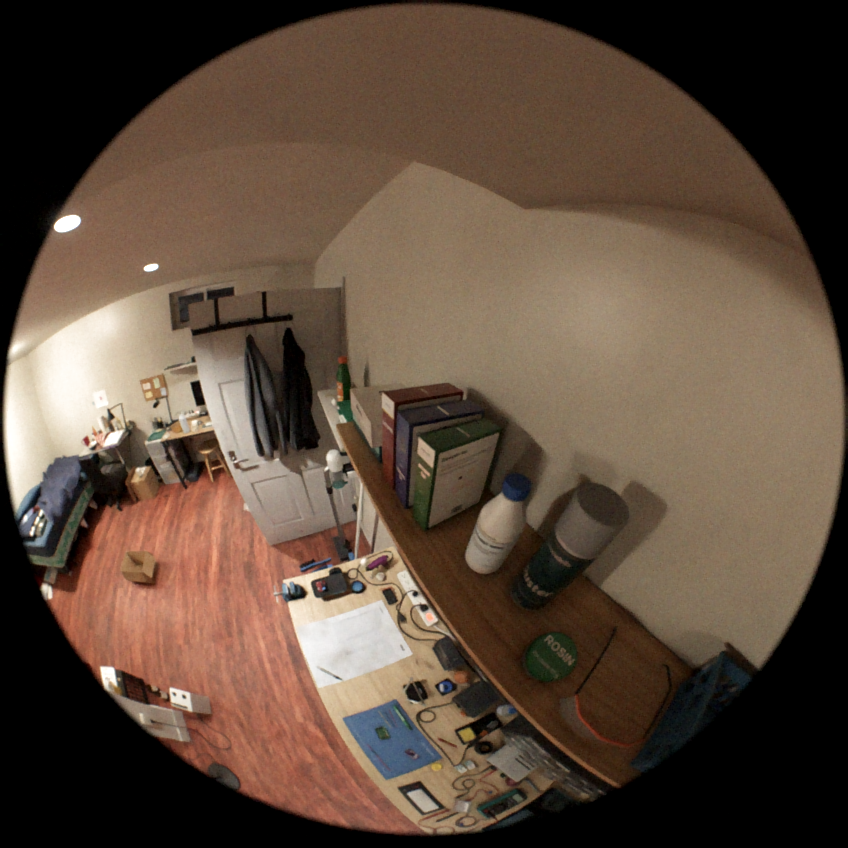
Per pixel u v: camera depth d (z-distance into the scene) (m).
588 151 0.090
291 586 0.821
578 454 0.297
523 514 0.263
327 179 0.517
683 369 0.158
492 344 0.404
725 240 0.064
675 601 0.147
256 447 1.294
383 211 0.655
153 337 1.572
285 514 1.708
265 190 0.490
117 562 0.793
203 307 0.853
